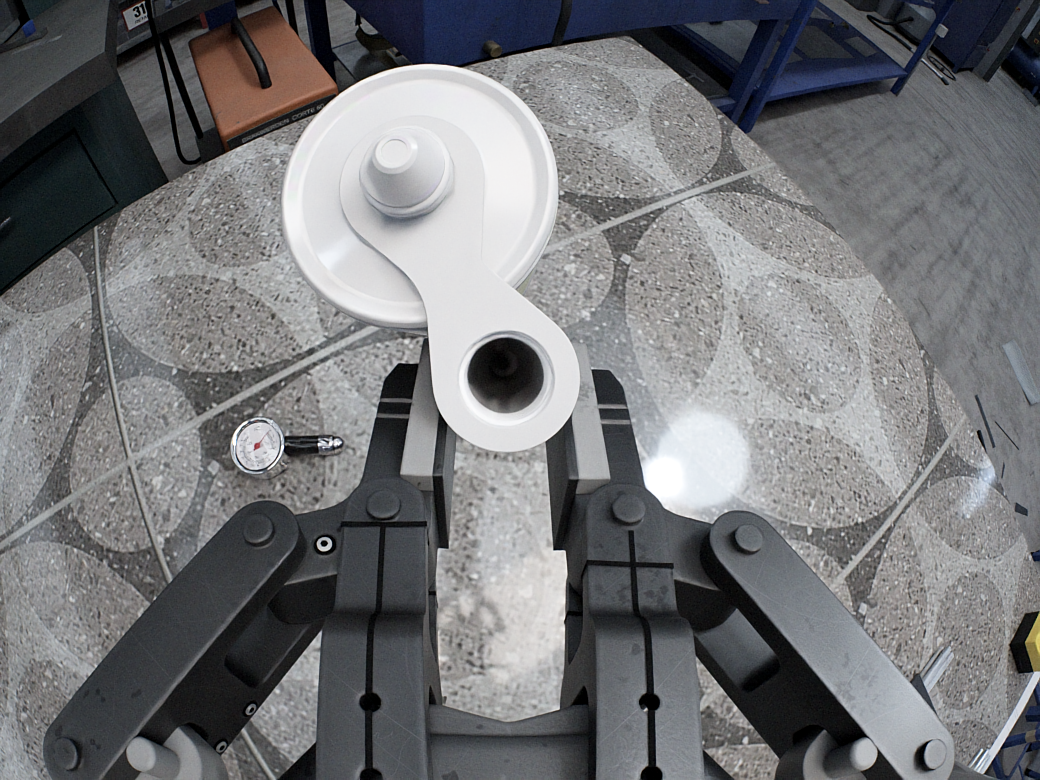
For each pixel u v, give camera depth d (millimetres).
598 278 581
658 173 664
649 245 610
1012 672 427
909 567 483
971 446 559
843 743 53
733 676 75
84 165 661
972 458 552
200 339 503
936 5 2721
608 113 706
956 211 1946
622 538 73
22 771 264
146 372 481
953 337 1580
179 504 434
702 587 73
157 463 446
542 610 440
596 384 105
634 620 60
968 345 1580
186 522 429
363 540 70
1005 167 2407
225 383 488
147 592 395
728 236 634
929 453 546
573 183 637
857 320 610
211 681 57
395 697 50
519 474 487
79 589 379
